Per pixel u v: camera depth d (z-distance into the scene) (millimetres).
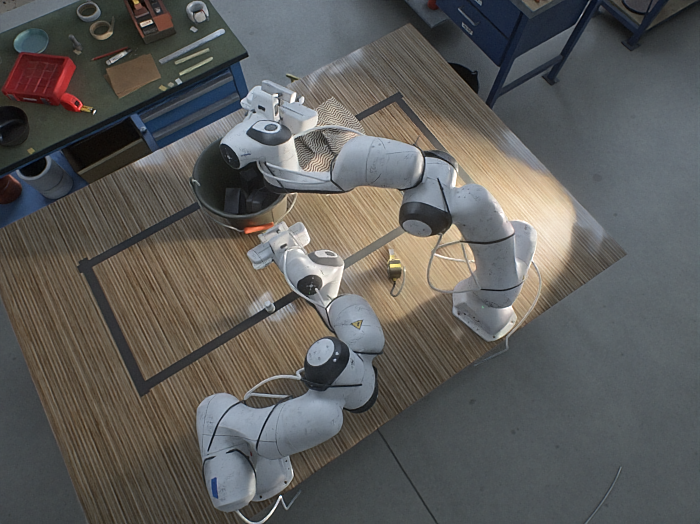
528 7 2042
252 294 1507
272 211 1440
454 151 1703
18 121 1818
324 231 1588
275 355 1435
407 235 1581
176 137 2177
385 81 1824
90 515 1280
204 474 990
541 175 1663
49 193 2353
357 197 1636
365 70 1845
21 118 1809
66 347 1449
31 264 1551
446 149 1706
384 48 1885
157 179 1668
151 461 1328
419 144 1715
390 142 958
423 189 978
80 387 1404
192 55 1945
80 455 1335
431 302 1493
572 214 1605
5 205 2400
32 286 1523
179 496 1294
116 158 2177
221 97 2131
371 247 1565
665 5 2956
